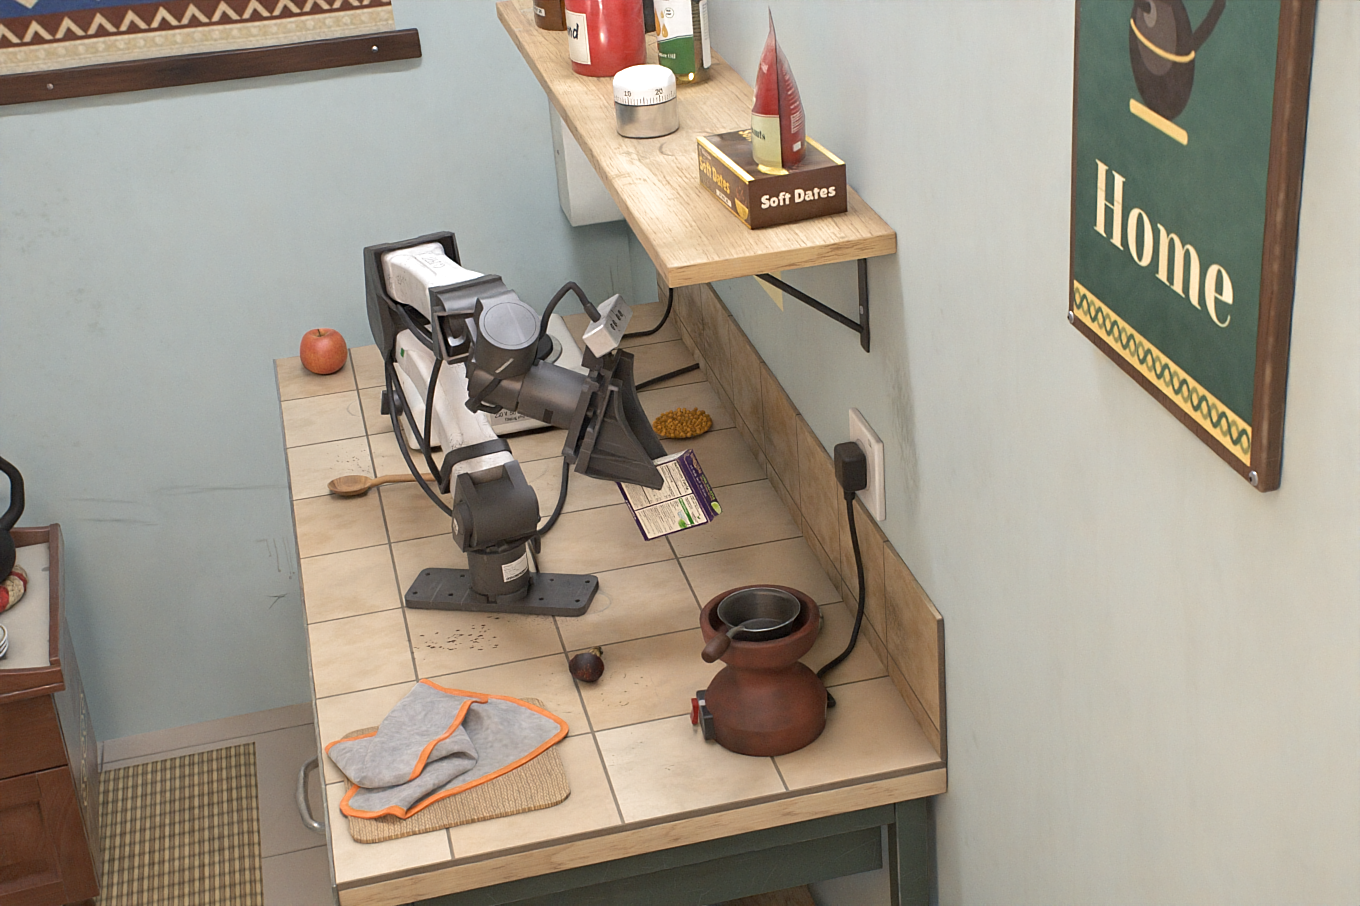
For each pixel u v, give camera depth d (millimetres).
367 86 2894
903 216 1663
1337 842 1093
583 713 1920
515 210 3022
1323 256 997
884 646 1934
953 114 1498
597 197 2926
